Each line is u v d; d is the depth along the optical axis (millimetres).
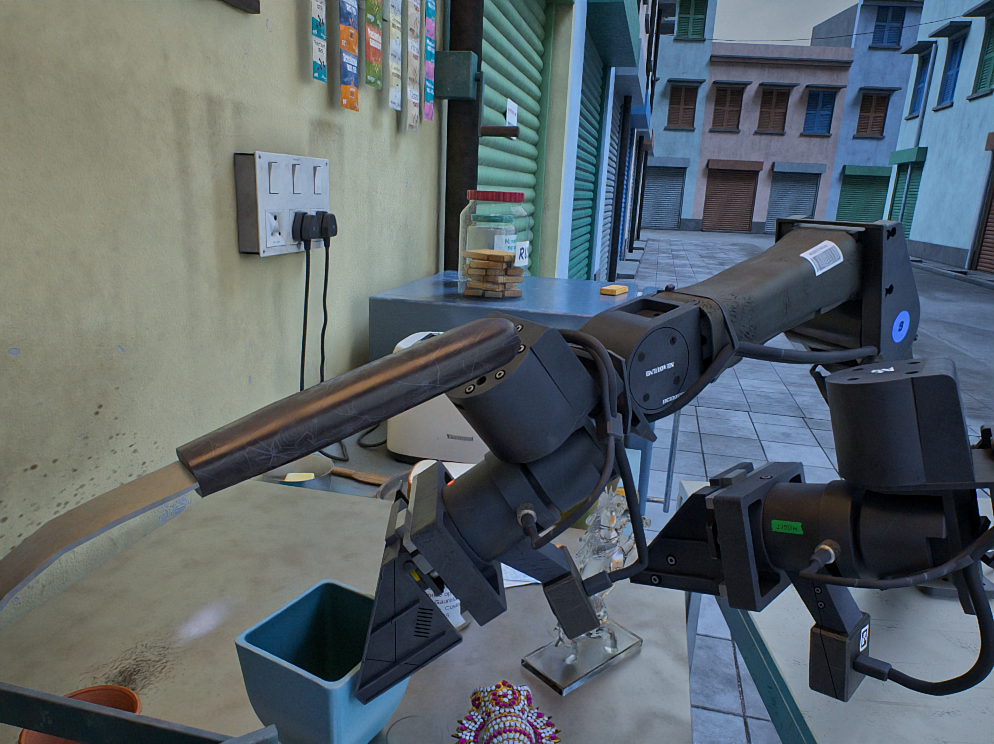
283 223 983
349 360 1336
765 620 636
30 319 639
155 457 824
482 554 417
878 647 604
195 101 829
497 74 2794
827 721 515
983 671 355
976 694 552
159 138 777
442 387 272
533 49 3471
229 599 631
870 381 368
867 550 387
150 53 751
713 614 2049
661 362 431
